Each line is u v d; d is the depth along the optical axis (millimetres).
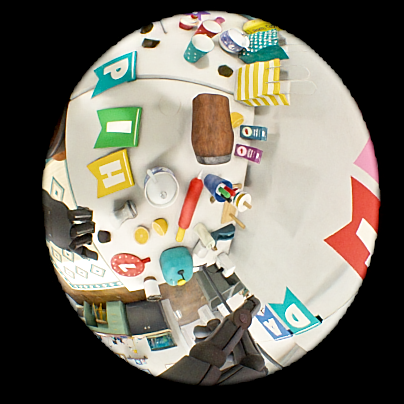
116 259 362
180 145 348
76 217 69
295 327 135
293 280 380
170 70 214
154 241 443
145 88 210
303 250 347
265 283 540
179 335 1386
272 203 474
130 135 243
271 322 213
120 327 864
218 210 563
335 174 217
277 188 441
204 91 298
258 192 538
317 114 217
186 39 162
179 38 151
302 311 134
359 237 59
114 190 277
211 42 153
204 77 272
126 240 368
